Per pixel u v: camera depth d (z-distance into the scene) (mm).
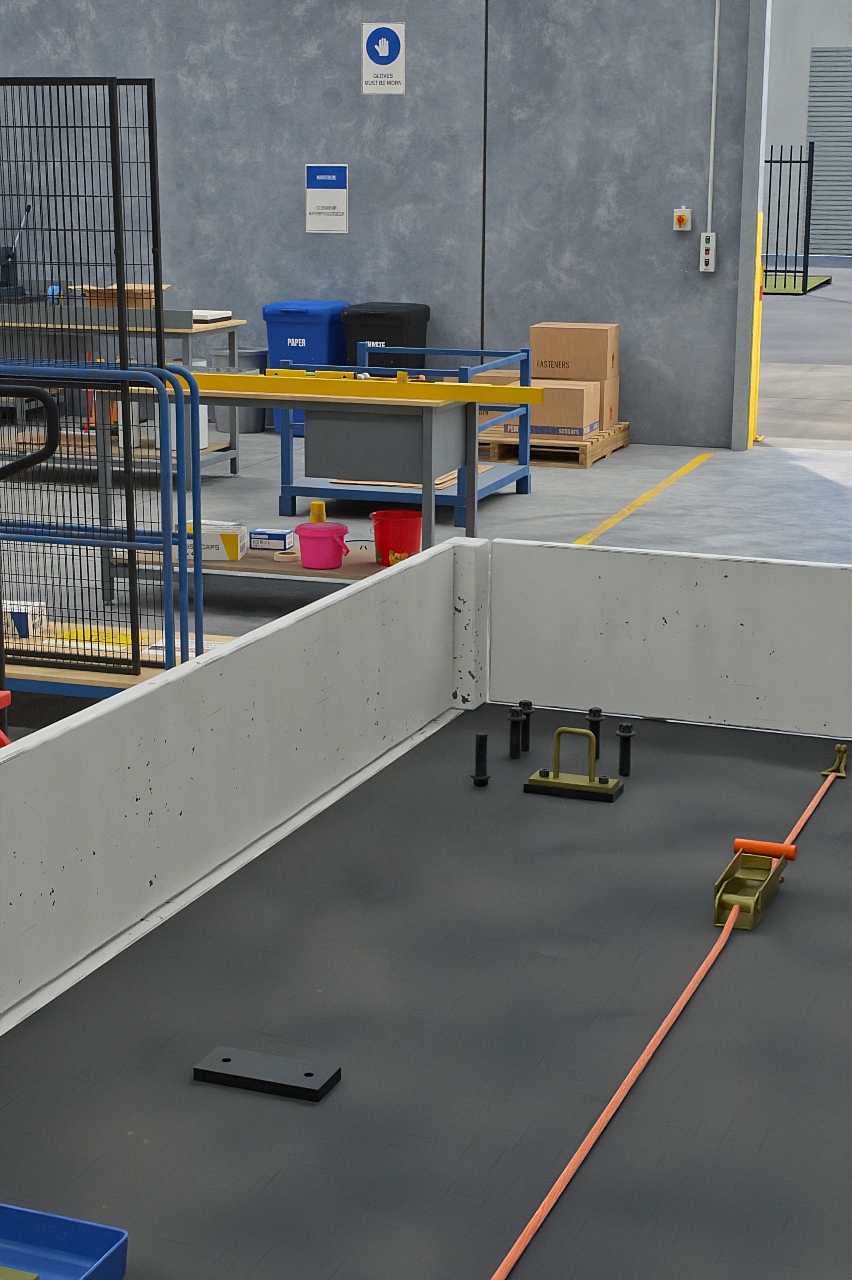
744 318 12990
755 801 2614
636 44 12915
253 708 2388
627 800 2613
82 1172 1638
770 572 2878
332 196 13737
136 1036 1894
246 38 13690
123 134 14105
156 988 2005
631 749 2843
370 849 2417
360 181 13658
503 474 10987
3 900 1912
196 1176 1633
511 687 3055
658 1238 1545
